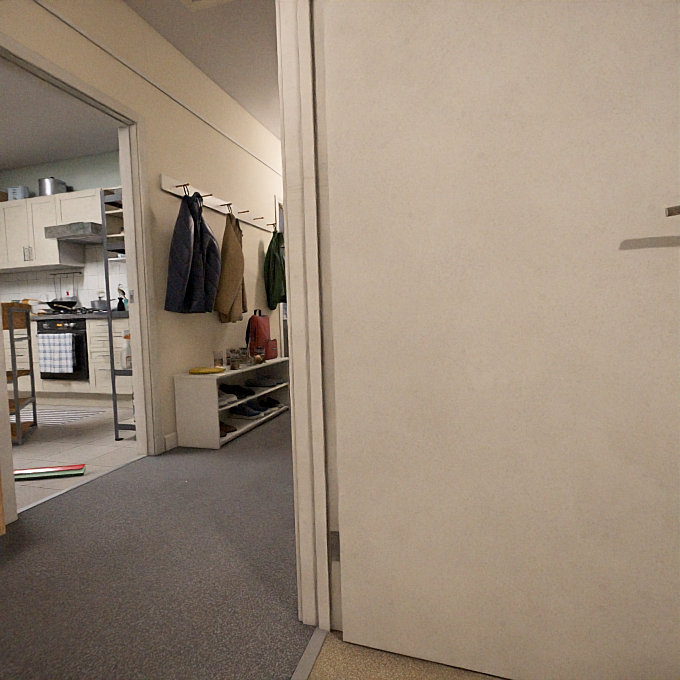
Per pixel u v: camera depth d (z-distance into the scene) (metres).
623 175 0.831
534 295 0.895
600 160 0.841
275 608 1.231
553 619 0.925
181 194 2.898
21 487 2.201
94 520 1.811
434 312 0.963
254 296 3.900
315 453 1.110
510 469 0.933
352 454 1.049
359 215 1.004
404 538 1.020
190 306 2.796
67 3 2.112
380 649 1.069
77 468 2.348
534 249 0.889
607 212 0.843
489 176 0.908
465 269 0.936
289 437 2.962
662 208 0.814
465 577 0.980
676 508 0.839
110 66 2.361
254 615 1.204
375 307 1.006
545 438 0.907
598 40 0.829
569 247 0.869
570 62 0.847
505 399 0.927
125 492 2.097
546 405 0.902
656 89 0.805
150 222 2.622
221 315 3.329
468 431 0.956
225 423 3.225
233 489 2.093
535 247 0.889
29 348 3.377
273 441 2.878
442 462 0.980
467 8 0.900
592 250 0.856
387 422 1.015
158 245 2.708
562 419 0.894
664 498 0.844
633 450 0.856
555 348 0.889
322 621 1.136
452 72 0.918
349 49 0.985
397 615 1.039
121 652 1.084
